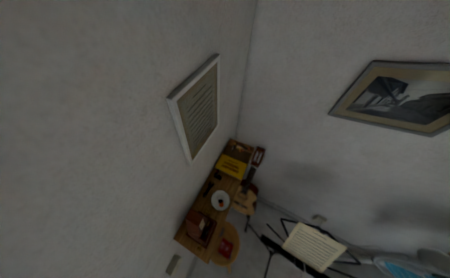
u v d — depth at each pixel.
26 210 0.209
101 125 0.242
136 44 0.248
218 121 0.693
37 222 0.225
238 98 0.942
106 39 0.212
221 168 0.958
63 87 0.191
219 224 0.791
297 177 1.329
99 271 0.372
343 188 1.172
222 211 0.828
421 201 0.976
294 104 0.873
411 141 0.771
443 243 1.134
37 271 0.254
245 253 1.689
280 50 0.725
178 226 0.769
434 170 0.826
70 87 0.196
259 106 0.990
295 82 0.790
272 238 1.770
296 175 1.316
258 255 1.681
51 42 0.174
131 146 0.308
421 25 0.543
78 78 0.200
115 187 0.312
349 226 1.487
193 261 1.599
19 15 0.156
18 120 0.174
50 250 0.256
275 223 1.860
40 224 0.229
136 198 0.384
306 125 0.933
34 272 0.251
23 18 0.158
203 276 1.587
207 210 0.783
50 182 0.216
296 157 1.163
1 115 0.165
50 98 0.186
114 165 0.290
